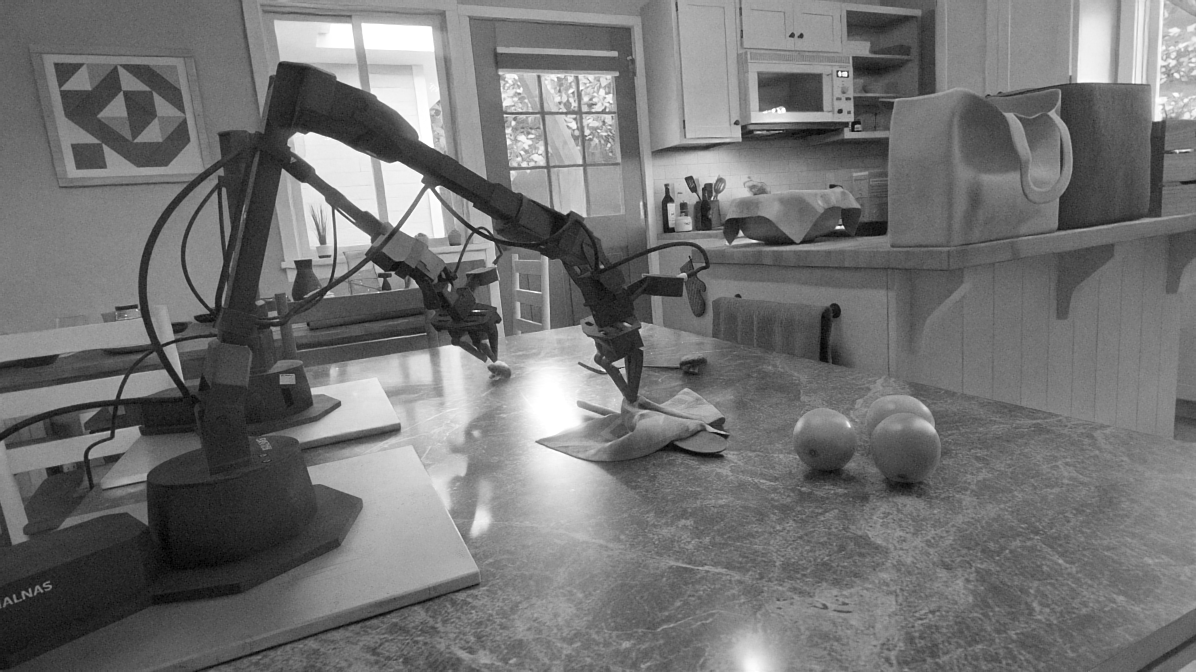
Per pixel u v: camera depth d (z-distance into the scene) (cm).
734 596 47.5
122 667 43.4
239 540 55.0
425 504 65.6
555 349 149.1
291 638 46.5
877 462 63.6
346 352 165.0
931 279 116.8
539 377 122.5
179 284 271.8
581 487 69.5
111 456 239.7
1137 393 161.9
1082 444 69.3
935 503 59.0
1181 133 136.2
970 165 107.8
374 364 150.1
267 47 280.5
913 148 110.3
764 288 152.4
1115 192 126.7
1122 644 39.1
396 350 169.4
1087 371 150.6
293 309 61.7
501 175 327.9
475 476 75.4
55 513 148.5
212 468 55.4
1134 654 39.2
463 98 313.3
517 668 41.7
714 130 341.7
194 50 265.4
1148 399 164.4
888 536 54.0
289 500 58.3
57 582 47.3
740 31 344.5
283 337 158.3
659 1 333.6
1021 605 43.6
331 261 292.7
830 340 135.8
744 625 44.0
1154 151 135.4
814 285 137.6
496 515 64.5
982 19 337.1
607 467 74.6
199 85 267.4
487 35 317.3
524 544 58.1
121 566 50.3
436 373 134.2
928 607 44.2
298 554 55.3
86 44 250.0
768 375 109.3
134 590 51.0
